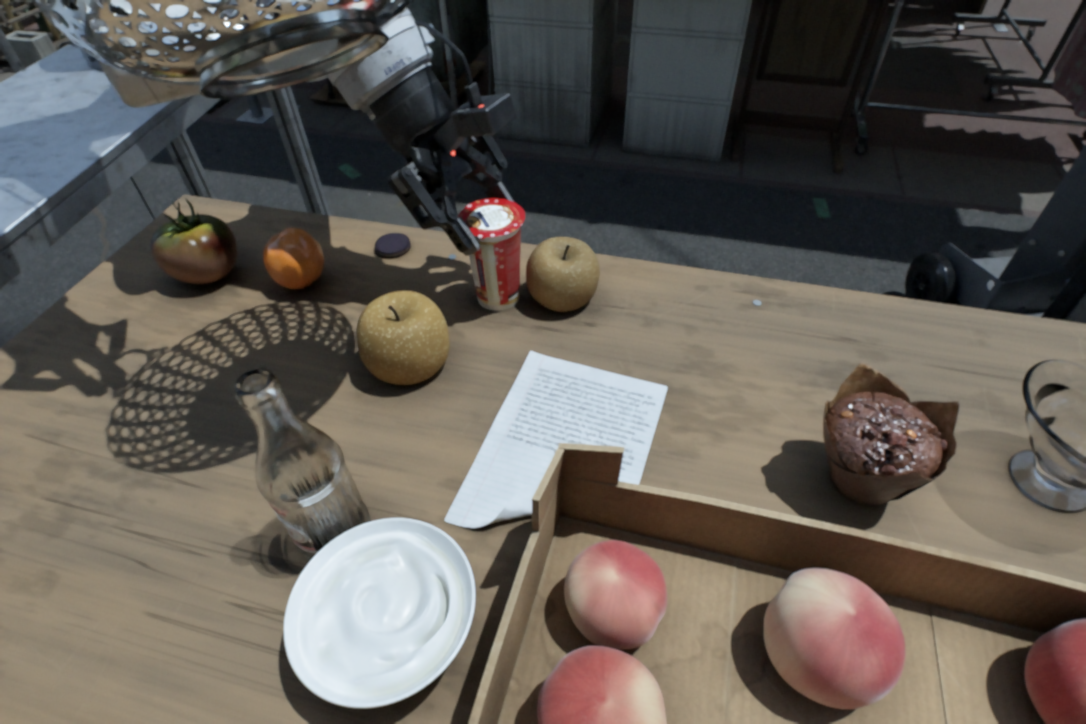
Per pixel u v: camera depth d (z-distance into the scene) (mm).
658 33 2191
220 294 740
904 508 529
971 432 581
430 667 413
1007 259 1821
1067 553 498
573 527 512
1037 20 3198
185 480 562
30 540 524
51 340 691
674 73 2272
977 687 424
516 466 565
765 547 471
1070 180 1455
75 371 658
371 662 413
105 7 318
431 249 792
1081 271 1406
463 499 542
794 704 420
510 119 572
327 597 444
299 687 442
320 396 627
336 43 412
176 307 725
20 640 468
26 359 671
